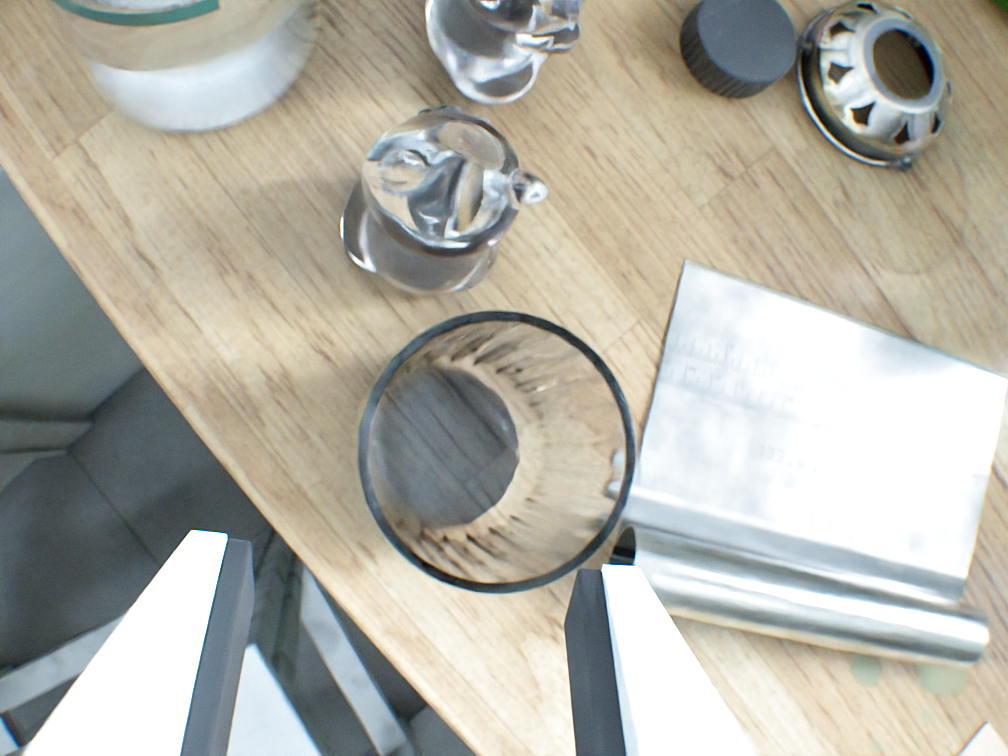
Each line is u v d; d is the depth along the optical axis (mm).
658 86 352
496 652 330
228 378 319
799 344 355
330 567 321
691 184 352
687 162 352
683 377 345
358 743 1202
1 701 992
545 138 343
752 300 353
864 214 365
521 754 329
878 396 360
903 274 367
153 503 1173
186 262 318
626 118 349
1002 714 367
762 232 356
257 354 321
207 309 319
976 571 367
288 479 321
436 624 327
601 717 66
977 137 379
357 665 1073
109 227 314
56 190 311
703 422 346
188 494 1182
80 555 1151
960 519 364
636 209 348
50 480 1149
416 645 325
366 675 1074
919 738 359
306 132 328
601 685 68
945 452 365
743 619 323
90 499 1158
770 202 358
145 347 314
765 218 357
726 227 354
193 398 316
